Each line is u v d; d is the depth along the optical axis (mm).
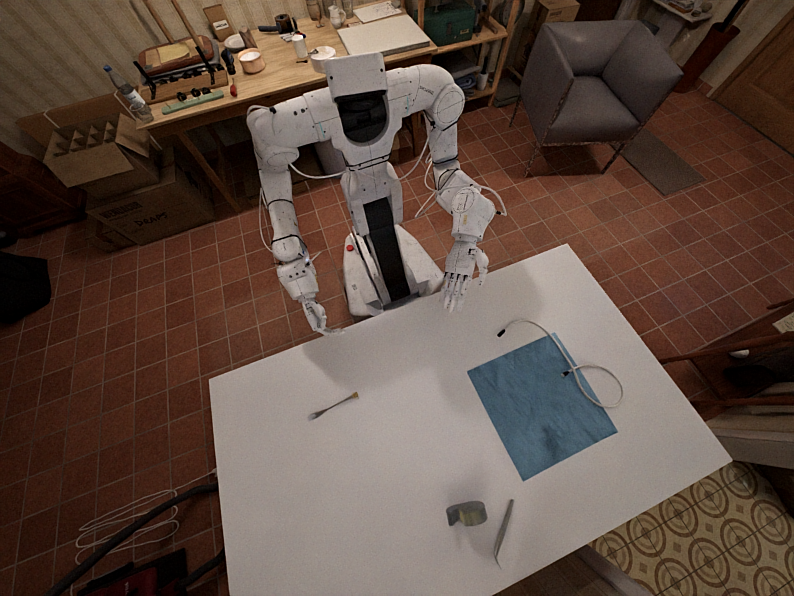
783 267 1759
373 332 895
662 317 1649
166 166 1783
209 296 1818
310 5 1706
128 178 1632
